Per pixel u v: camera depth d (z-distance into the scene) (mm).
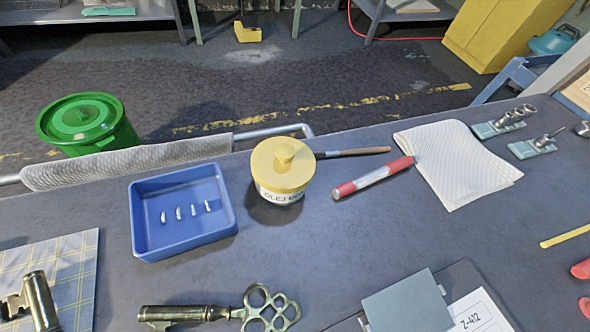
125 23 2004
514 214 338
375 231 296
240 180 313
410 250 288
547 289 282
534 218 338
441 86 2065
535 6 1782
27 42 1713
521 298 272
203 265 250
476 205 338
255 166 264
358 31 2450
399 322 232
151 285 234
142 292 230
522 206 348
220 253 259
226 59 1893
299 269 260
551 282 287
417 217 315
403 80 2042
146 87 1603
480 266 288
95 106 962
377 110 1771
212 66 1820
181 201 283
